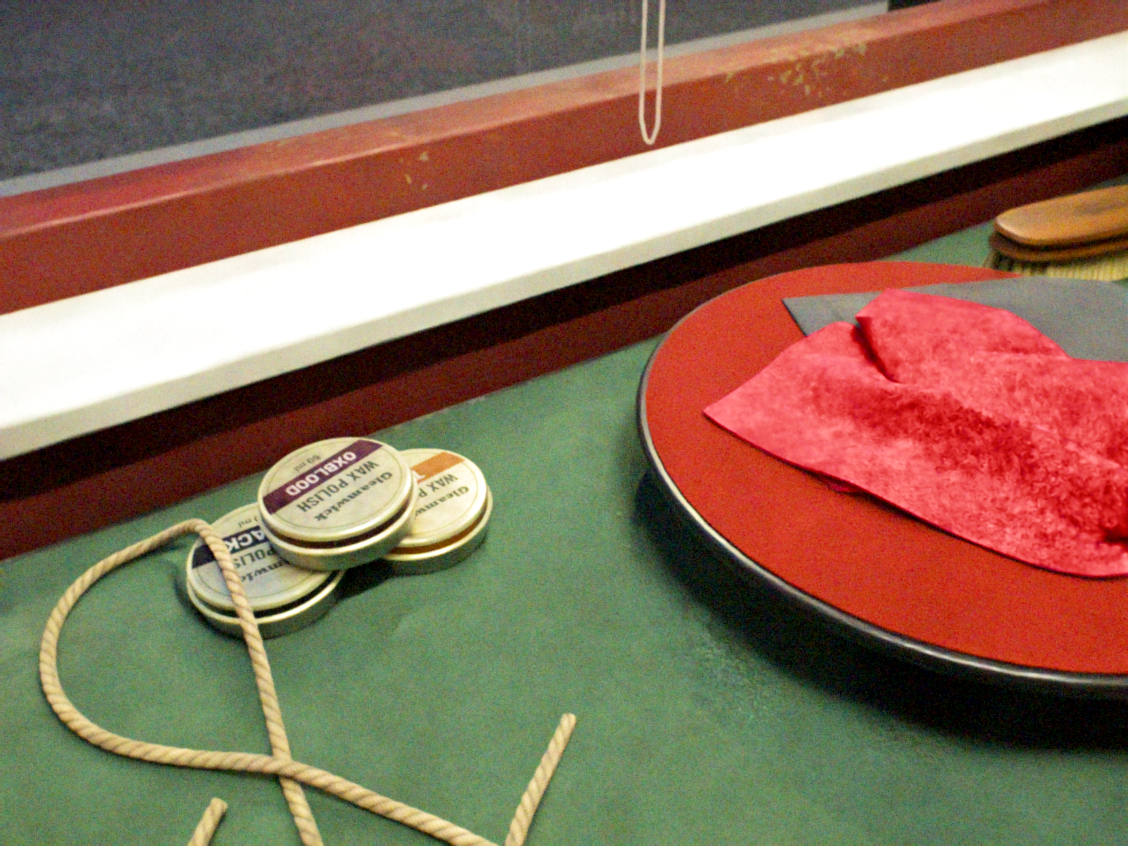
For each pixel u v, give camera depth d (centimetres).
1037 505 39.2
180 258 59.6
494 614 44.6
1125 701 39.3
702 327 55.1
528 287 58.6
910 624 36.3
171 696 41.4
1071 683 34.1
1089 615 36.3
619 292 64.2
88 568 48.2
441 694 40.9
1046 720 38.7
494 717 39.9
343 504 44.1
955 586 37.8
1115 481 38.2
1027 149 79.1
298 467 46.6
